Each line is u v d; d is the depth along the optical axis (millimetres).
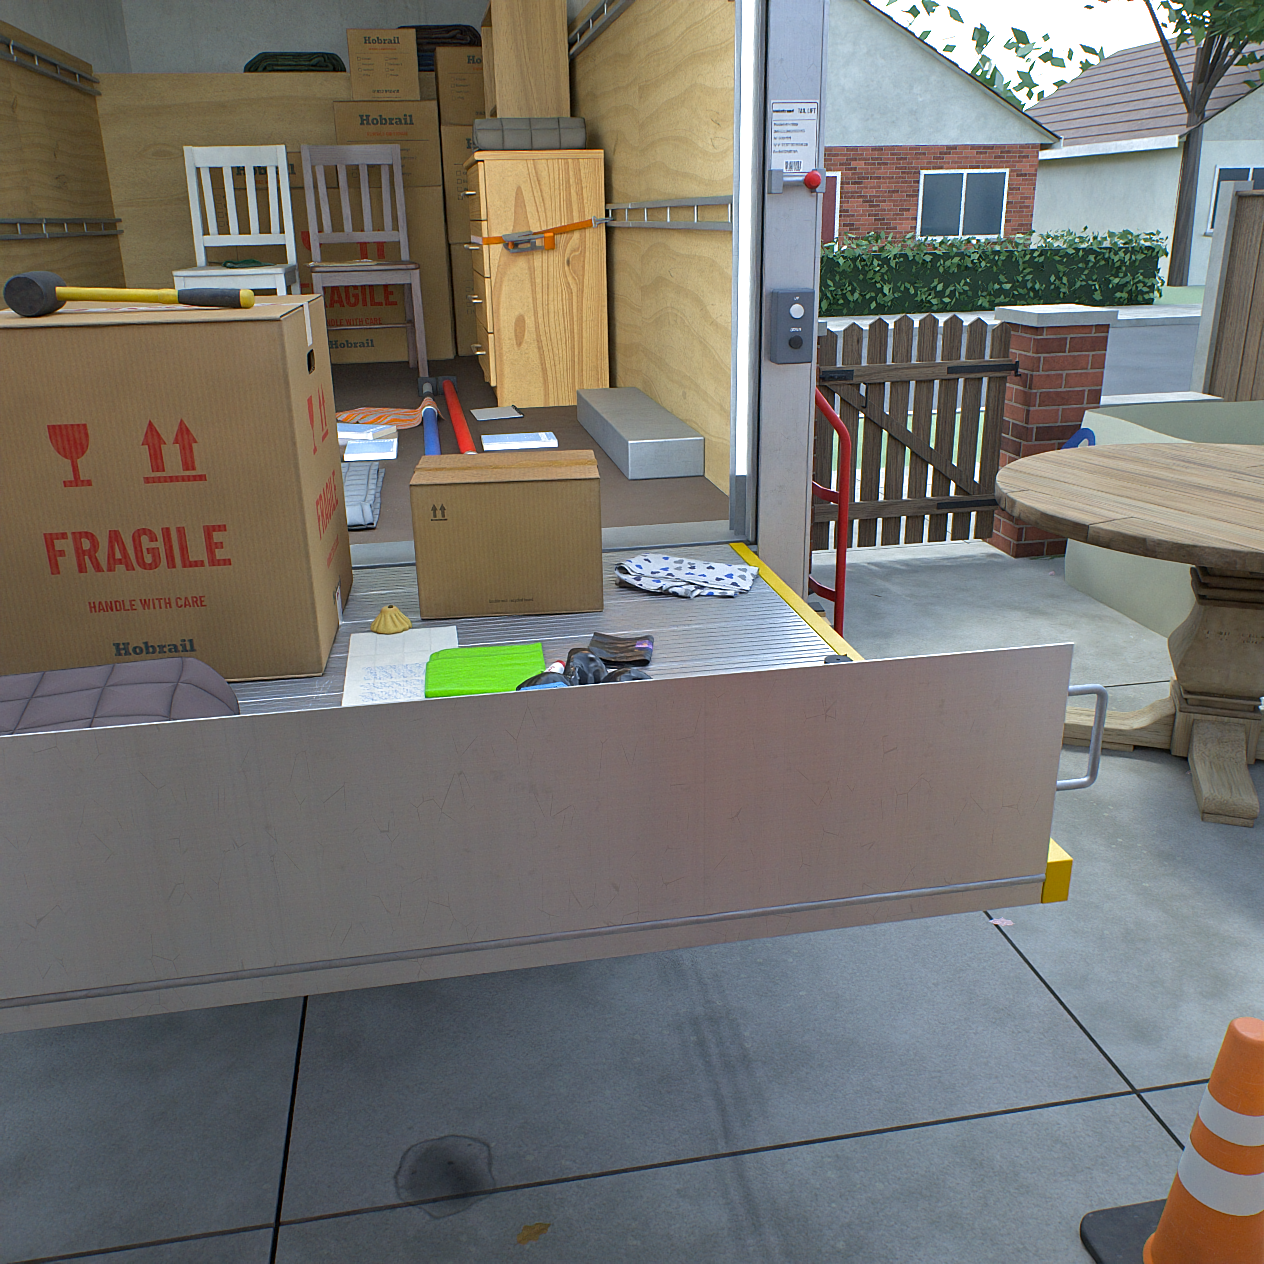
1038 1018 2254
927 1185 1875
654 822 1041
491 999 2345
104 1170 1943
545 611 1907
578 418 3662
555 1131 2004
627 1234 1798
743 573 2053
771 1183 1886
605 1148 1965
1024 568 5043
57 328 1467
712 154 2570
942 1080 2100
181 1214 1853
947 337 4933
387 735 968
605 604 1950
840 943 2498
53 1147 1994
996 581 4878
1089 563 4625
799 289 2040
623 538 2343
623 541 2322
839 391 4904
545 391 3964
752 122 2082
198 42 6141
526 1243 1786
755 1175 1903
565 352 3931
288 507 1579
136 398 1507
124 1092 2117
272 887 997
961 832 1104
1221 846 2839
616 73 3599
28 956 979
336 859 999
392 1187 1895
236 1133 2015
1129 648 4112
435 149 5176
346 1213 1854
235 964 1016
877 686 1034
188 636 1623
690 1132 1995
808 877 1091
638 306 3548
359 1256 1771
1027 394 4966
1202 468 3296
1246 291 5015
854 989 2350
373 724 963
